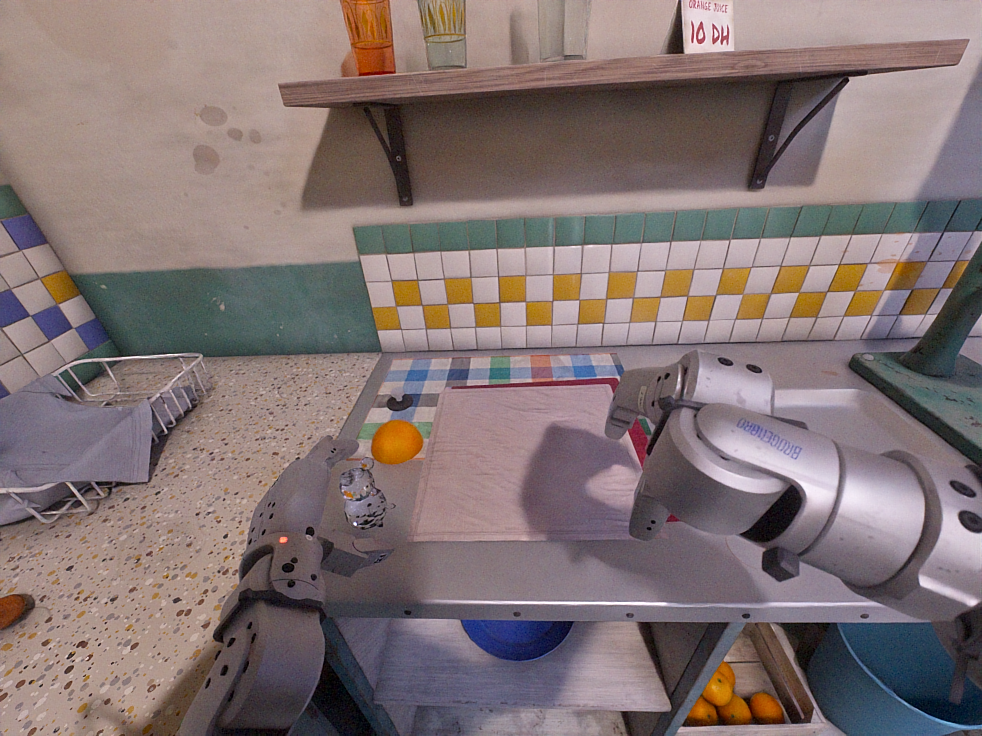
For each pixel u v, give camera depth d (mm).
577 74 414
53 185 658
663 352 751
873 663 998
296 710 226
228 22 533
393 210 661
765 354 725
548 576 400
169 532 468
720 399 201
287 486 337
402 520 466
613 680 653
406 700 645
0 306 638
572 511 460
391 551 402
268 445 589
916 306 709
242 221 680
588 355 754
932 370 605
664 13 512
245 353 830
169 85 575
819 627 1102
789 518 183
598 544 426
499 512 464
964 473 161
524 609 384
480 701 639
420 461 545
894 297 701
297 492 330
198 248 709
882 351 713
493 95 505
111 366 817
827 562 164
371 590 397
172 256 719
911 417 564
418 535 446
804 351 727
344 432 605
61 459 532
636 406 299
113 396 705
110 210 677
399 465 541
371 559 378
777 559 166
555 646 684
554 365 731
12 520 462
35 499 451
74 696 332
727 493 168
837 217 632
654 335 763
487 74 417
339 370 759
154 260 725
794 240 655
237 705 210
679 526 439
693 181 620
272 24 533
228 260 720
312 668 235
